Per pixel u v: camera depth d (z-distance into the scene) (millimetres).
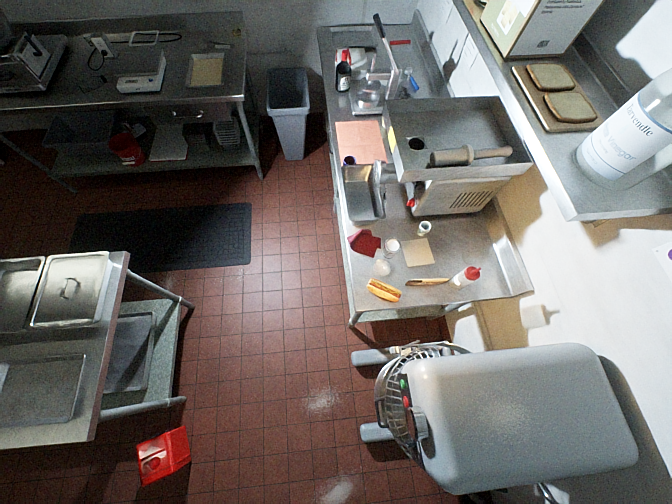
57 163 2263
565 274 984
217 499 1611
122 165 2267
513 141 1032
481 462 716
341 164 1494
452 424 750
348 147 1542
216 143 2382
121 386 1576
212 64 1803
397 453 1723
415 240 1314
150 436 1589
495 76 841
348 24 2040
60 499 1590
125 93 1684
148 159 2297
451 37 1577
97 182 2494
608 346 853
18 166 2549
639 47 709
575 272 945
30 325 1059
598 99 776
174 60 1819
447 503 1626
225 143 2254
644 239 737
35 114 2432
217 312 2050
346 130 1595
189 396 1824
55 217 2341
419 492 1645
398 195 1422
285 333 2001
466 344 1691
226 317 2037
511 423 753
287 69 2233
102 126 2384
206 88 1715
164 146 2324
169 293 1702
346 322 2042
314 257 2245
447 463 720
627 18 729
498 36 848
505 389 787
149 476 1459
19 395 1020
